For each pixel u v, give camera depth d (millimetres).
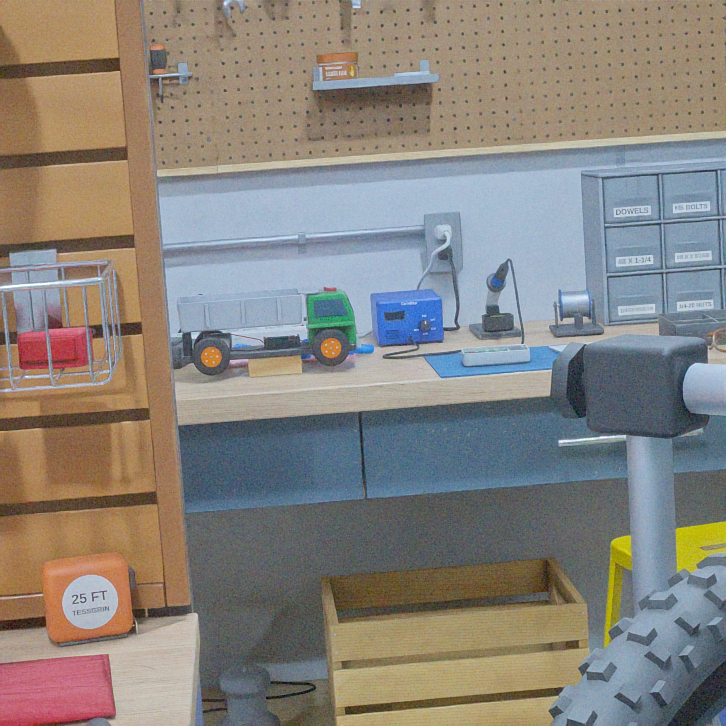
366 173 3384
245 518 3463
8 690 1345
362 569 3496
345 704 3052
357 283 3413
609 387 1320
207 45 3302
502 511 3500
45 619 1627
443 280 3425
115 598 1516
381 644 3041
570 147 3373
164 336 1536
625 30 3356
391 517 3485
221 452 2861
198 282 3390
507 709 3075
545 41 3348
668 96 3381
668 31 3363
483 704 3071
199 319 2921
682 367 1295
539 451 2900
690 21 3363
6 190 1510
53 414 1542
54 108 1504
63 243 1535
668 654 759
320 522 3475
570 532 3516
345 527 3481
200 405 2796
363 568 3495
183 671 1426
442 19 3328
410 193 3396
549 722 3084
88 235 1521
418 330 3213
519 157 3401
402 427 2877
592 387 1330
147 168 1514
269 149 3339
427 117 3377
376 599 3350
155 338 1535
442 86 3346
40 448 1545
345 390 2810
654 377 1293
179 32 3295
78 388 1539
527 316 3447
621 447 2909
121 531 1561
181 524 1561
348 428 2870
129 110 1506
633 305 3292
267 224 3384
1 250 1532
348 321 2948
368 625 3034
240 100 3322
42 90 1501
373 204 3393
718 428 2917
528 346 3103
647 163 3421
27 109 1502
